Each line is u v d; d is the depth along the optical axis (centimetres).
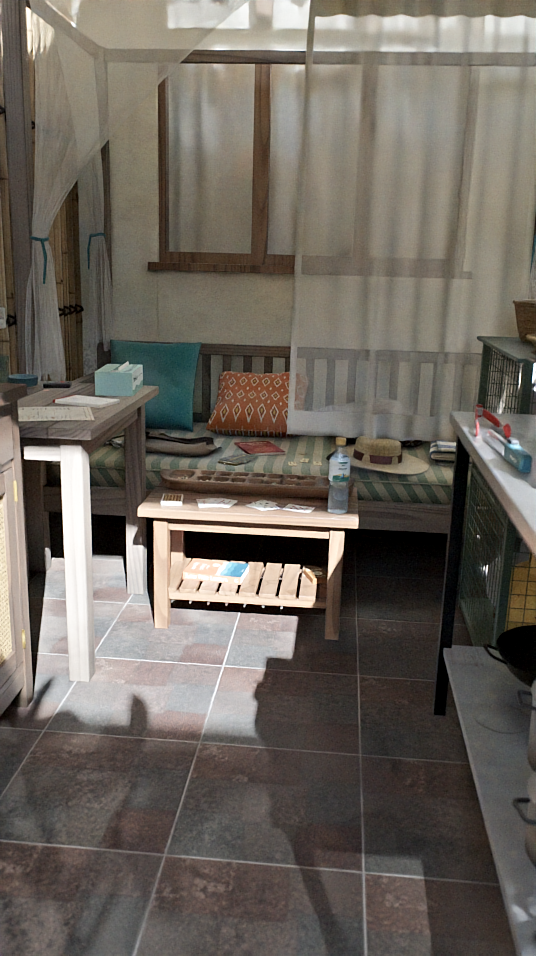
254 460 310.6
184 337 383.6
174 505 253.8
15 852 163.5
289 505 256.7
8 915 147.8
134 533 284.4
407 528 291.8
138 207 370.4
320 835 170.9
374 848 167.5
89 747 199.1
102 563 318.9
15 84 264.3
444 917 150.3
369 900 153.8
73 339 373.1
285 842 168.5
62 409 230.9
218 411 347.5
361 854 165.7
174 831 170.8
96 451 317.5
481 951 143.0
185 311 380.5
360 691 228.9
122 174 367.4
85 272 380.1
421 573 318.2
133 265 377.2
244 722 211.9
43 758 194.3
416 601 291.5
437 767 195.2
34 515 302.3
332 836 170.7
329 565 253.3
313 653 250.4
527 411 204.6
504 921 149.8
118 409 234.8
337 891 155.8
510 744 170.3
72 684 228.2
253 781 188.0
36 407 232.5
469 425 183.7
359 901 153.5
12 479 198.2
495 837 142.3
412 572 318.9
